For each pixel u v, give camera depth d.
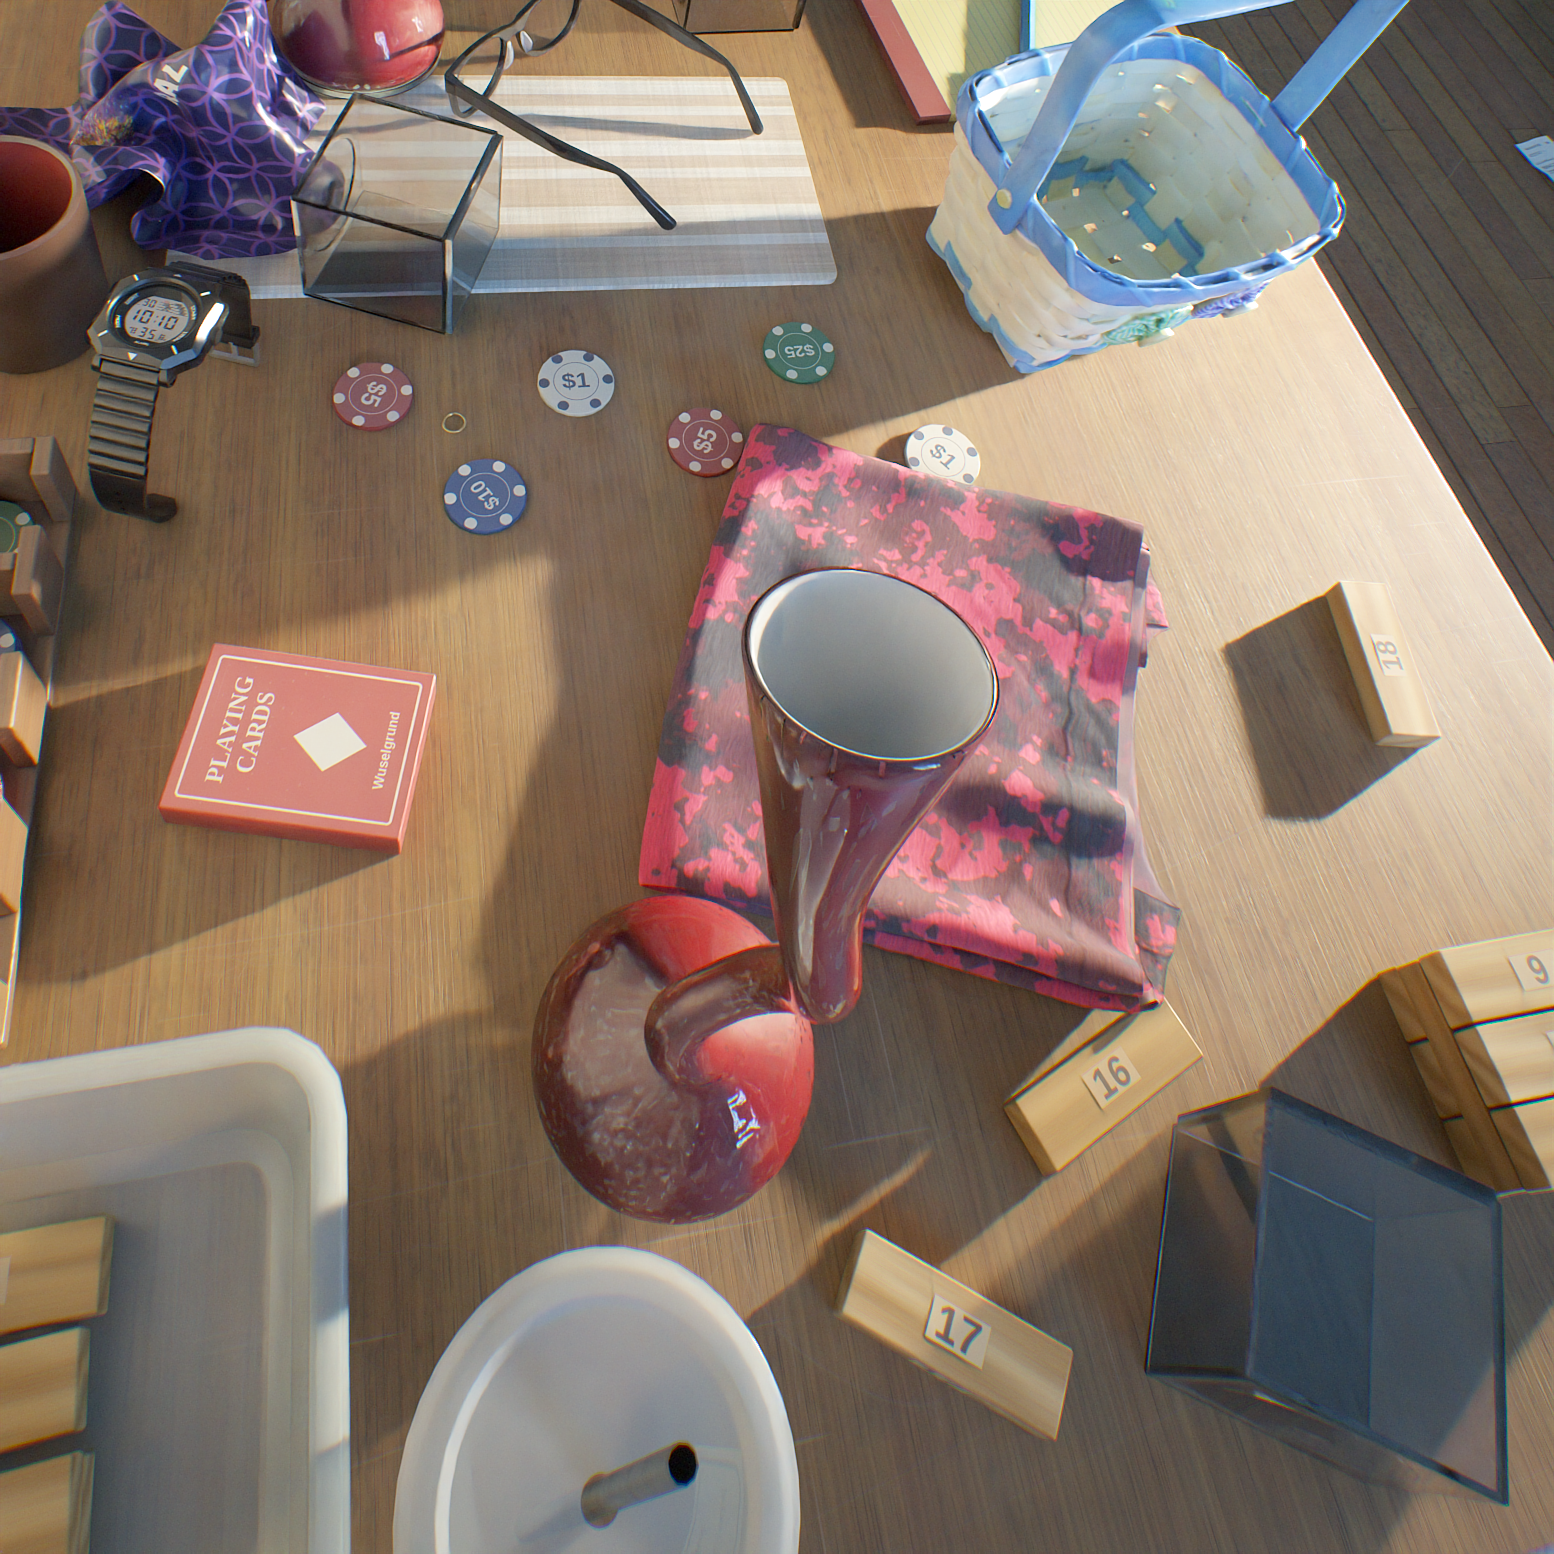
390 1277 0.433
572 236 0.722
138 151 0.652
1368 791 0.586
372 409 0.636
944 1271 0.454
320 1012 0.477
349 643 0.565
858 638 0.272
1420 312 1.816
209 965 0.482
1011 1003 0.511
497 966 0.495
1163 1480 0.427
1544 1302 0.473
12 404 0.615
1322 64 0.678
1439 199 1.973
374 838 0.500
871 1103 0.483
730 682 0.567
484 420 0.645
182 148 0.697
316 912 0.498
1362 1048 0.518
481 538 0.605
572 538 0.611
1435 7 2.296
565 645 0.578
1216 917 0.542
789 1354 0.434
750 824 0.531
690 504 0.631
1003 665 0.592
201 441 0.616
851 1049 0.493
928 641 0.265
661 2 0.866
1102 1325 0.451
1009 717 0.577
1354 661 0.620
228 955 0.485
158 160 0.656
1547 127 2.123
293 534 0.593
